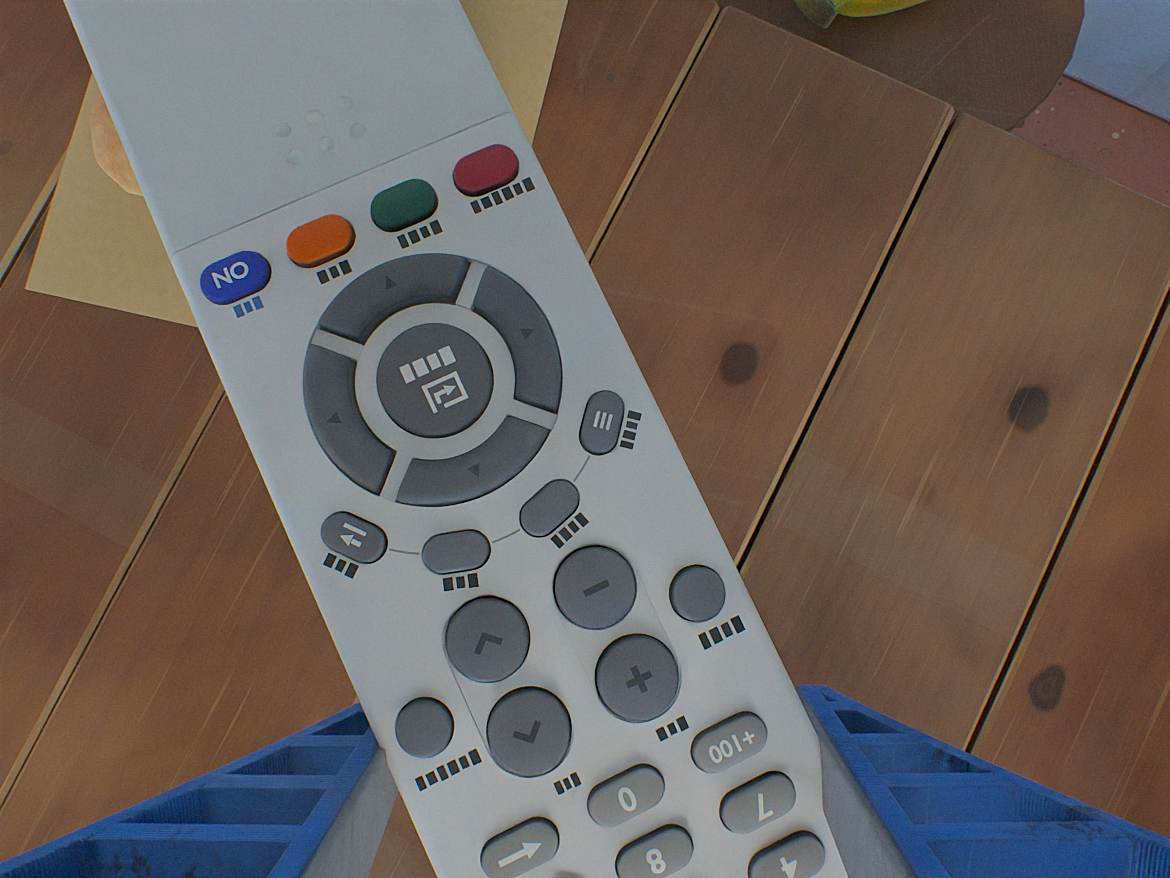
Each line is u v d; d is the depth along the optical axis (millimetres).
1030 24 721
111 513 395
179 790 96
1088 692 370
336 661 383
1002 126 711
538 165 120
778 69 408
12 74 423
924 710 371
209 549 391
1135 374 391
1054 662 372
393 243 117
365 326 115
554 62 413
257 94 119
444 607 111
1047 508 380
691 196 403
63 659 388
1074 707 370
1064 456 382
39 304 409
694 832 109
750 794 108
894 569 379
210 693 384
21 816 380
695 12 413
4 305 409
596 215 403
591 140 408
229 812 98
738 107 407
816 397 391
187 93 119
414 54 121
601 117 409
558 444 115
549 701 109
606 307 118
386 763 109
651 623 113
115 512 395
